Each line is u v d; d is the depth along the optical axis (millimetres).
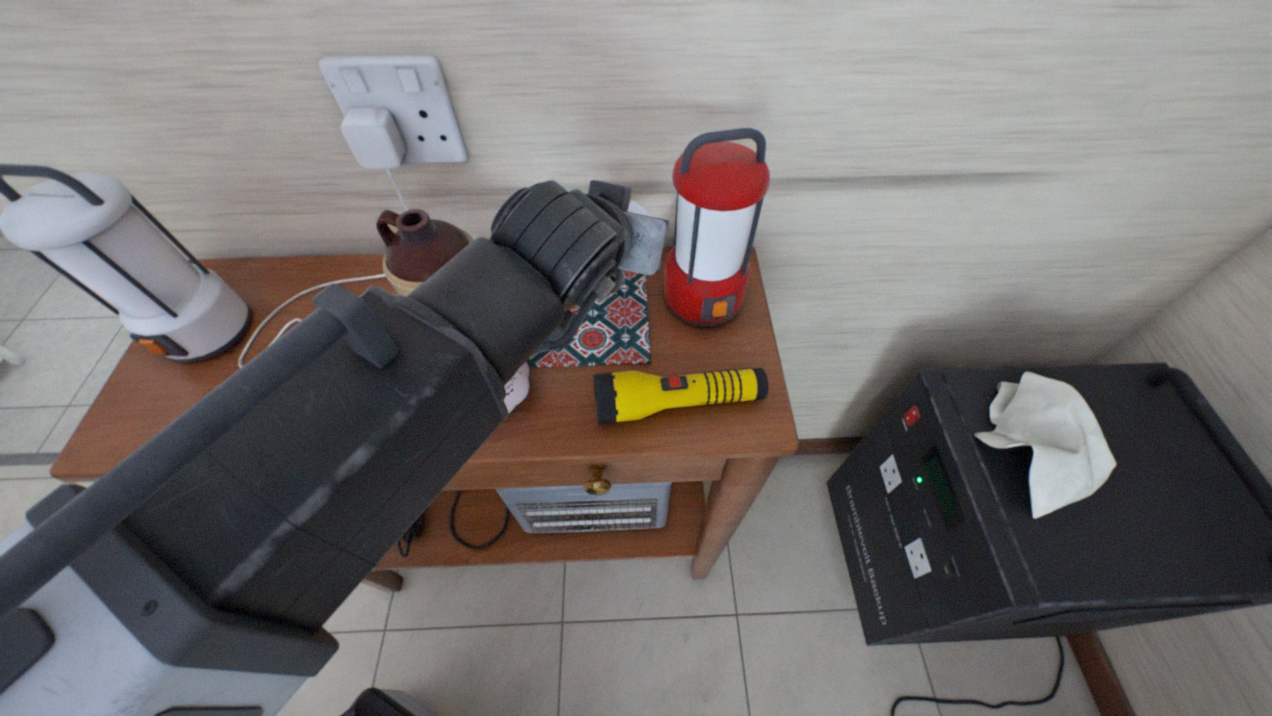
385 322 253
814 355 1005
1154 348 944
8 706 159
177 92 537
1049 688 1090
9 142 575
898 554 920
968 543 724
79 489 199
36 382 1505
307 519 203
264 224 685
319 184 637
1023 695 1083
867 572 1048
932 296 868
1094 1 501
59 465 536
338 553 228
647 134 599
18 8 469
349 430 220
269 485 207
